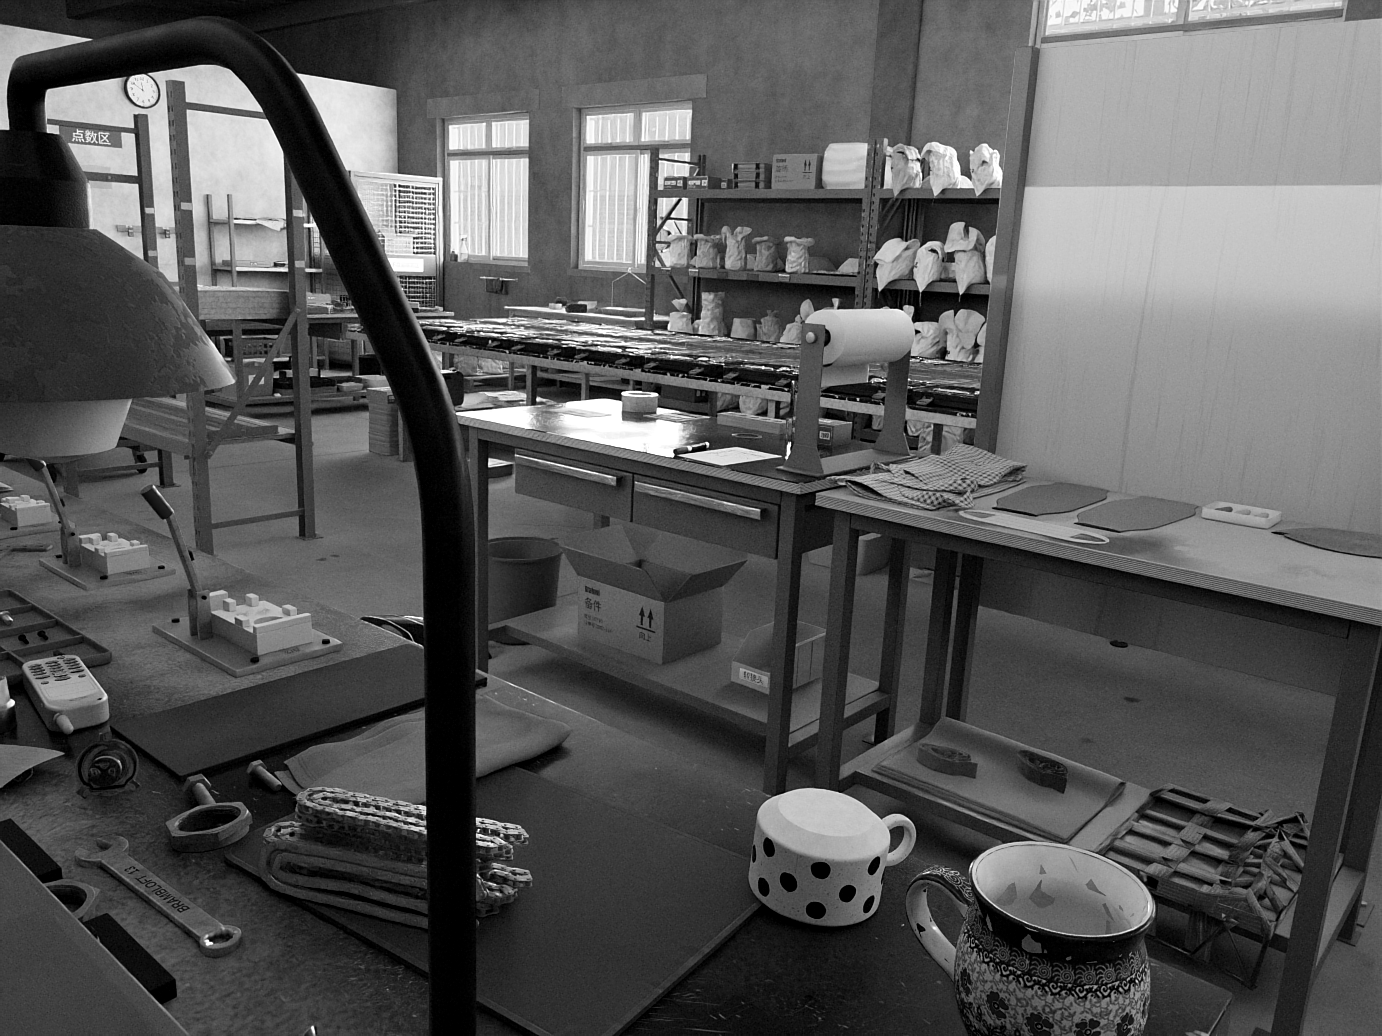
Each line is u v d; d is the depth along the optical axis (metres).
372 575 4.269
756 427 3.038
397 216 11.587
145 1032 0.200
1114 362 2.417
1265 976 2.051
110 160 9.445
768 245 7.876
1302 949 1.790
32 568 1.358
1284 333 2.189
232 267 9.999
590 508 2.833
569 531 5.072
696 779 0.889
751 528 2.492
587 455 2.810
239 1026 0.588
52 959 0.219
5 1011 0.204
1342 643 2.205
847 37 7.884
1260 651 2.309
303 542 4.689
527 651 3.537
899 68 7.571
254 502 5.355
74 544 1.343
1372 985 2.039
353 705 0.989
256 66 0.311
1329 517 2.186
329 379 8.212
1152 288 2.341
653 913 0.697
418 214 11.444
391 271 0.299
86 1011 0.205
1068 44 6.985
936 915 0.717
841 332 2.398
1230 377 2.267
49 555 1.417
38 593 1.268
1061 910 0.611
